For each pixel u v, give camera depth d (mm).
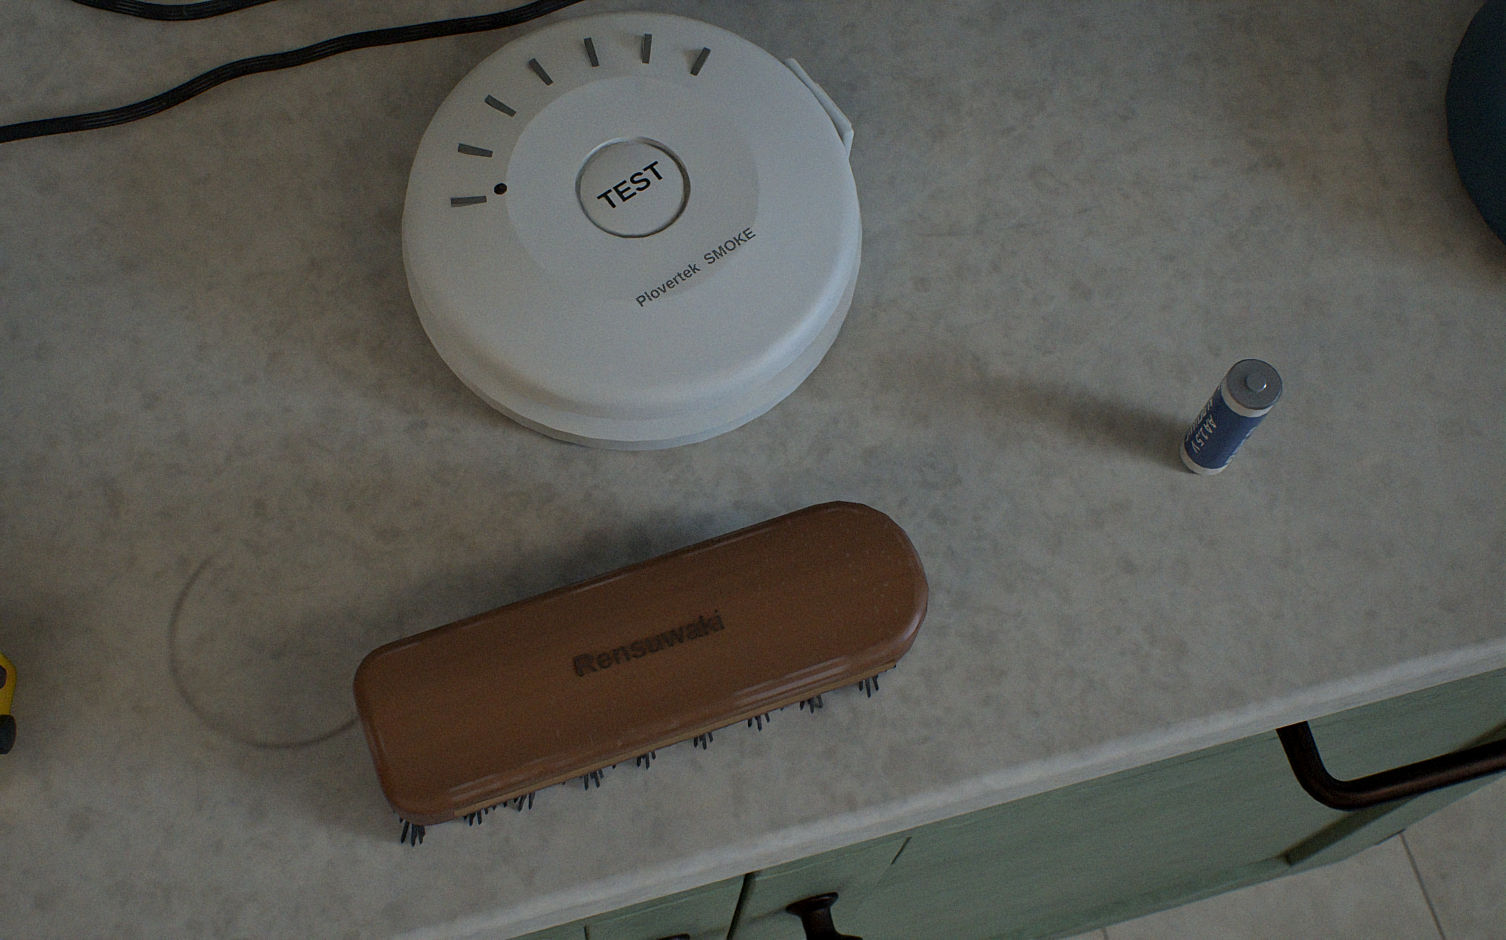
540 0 612
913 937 1133
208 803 526
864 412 571
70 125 592
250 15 612
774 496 561
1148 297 587
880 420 570
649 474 562
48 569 547
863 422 570
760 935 856
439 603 547
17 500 554
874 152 601
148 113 595
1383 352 582
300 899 518
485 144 560
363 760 531
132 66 604
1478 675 721
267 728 533
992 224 594
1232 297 587
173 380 568
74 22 609
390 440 564
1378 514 564
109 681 537
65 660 539
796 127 566
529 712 491
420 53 609
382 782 486
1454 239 596
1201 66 615
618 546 555
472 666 495
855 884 788
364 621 545
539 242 547
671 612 501
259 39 609
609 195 553
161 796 526
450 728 489
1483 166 586
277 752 531
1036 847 908
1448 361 582
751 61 575
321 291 580
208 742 532
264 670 539
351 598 547
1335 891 1426
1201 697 544
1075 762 538
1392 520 564
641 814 528
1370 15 623
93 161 593
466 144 561
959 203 596
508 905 519
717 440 567
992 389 575
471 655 496
